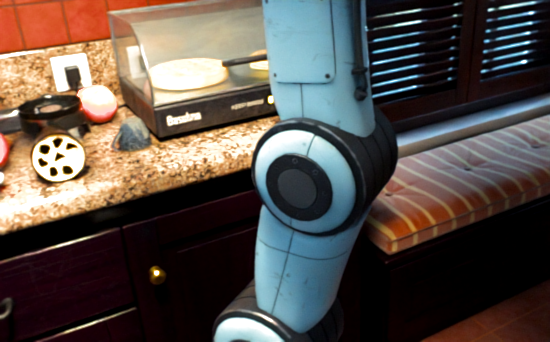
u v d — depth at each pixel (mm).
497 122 2220
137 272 1029
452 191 1691
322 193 454
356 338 1414
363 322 1727
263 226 539
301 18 426
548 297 1932
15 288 926
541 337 1755
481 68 2004
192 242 1074
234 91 1106
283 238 524
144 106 1096
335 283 557
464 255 1667
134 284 1038
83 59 1337
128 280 1026
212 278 1124
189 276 1094
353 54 438
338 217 464
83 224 968
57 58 1308
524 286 1959
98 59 1363
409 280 1595
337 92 443
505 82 2096
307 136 449
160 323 1098
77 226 964
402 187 1753
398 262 1529
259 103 1135
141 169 955
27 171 976
